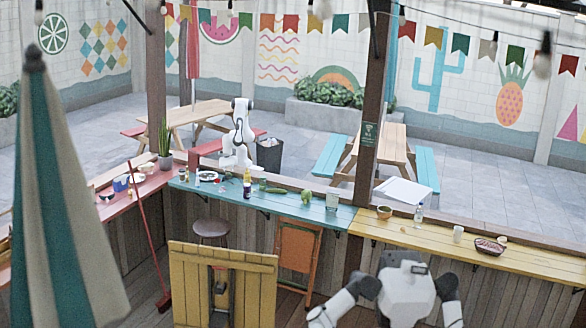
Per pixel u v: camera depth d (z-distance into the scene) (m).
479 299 3.396
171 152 4.281
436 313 3.590
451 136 8.376
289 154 7.367
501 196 6.302
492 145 8.100
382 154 5.359
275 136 8.195
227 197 3.569
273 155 6.265
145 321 3.483
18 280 1.347
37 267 1.266
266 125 8.811
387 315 1.974
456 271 3.405
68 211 1.317
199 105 6.971
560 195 6.462
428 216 3.359
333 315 1.924
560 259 2.915
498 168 7.422
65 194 1.301
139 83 10.897
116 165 6.467
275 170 6.405
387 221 3.360
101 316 1.499
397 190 4.148
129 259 4.049
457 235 3.073
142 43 10.491
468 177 6.925
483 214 5.711
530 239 3.080
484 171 7.230
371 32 2.880
